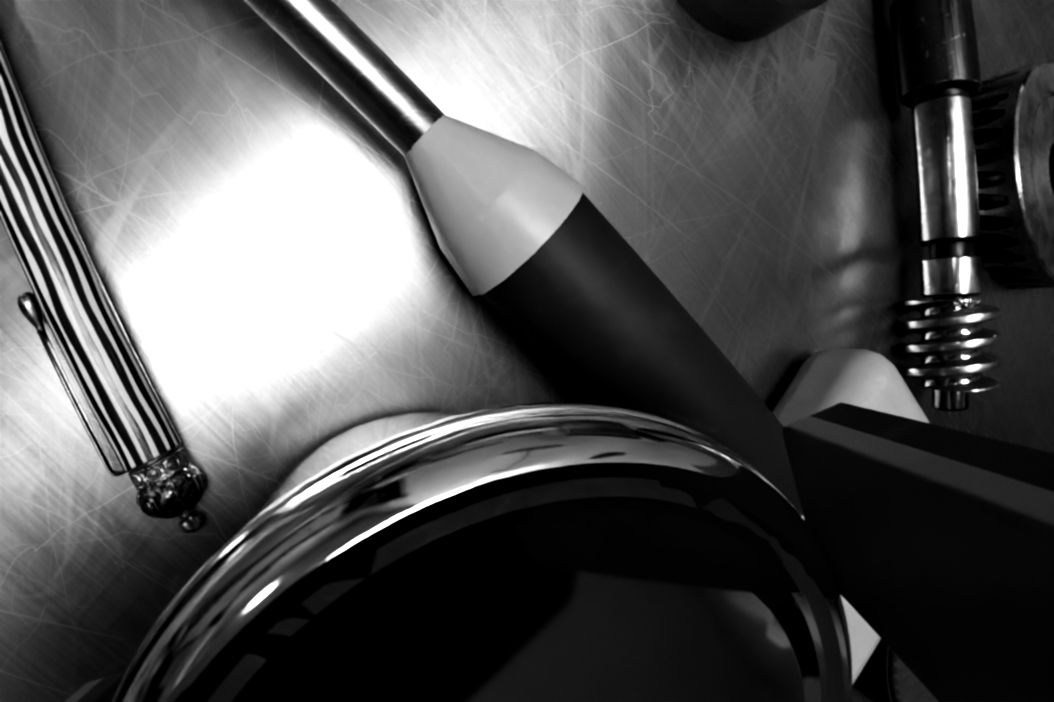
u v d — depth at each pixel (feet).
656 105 0.403
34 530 0.281
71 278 0.256
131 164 0.289
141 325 0.297
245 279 0.315
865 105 0.485
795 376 0.448
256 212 0.315
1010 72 0.522
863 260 0.491
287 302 0.324
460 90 0.352
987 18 0.562
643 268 0.320
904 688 0.471
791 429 0.190
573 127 0.381
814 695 0.191
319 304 0.331
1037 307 0.621
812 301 0.470
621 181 0.396
